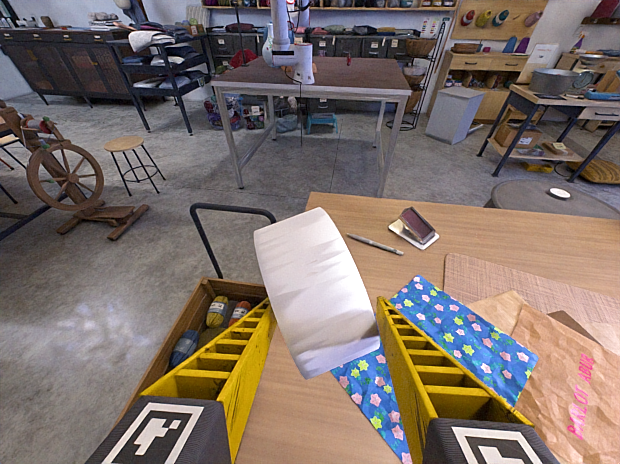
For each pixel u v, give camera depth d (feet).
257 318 0.388
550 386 1.140
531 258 1.750
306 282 0.406
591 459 0.956
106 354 4.040
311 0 10.114
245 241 5.985
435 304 1.464
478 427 0.209
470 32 10.584
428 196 7.436
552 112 12.198
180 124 11.803
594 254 1.781
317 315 0.399
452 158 9.299
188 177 8.188
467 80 11.104
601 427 1.029
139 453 0.191
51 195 7.383
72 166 8.705
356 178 8.191
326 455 0.979
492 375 1.170
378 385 1.157
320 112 10.101
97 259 5.541
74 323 4.429
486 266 1.684
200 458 0.195
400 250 1.801
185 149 9.769
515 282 1.588
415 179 8.161
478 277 1.615
